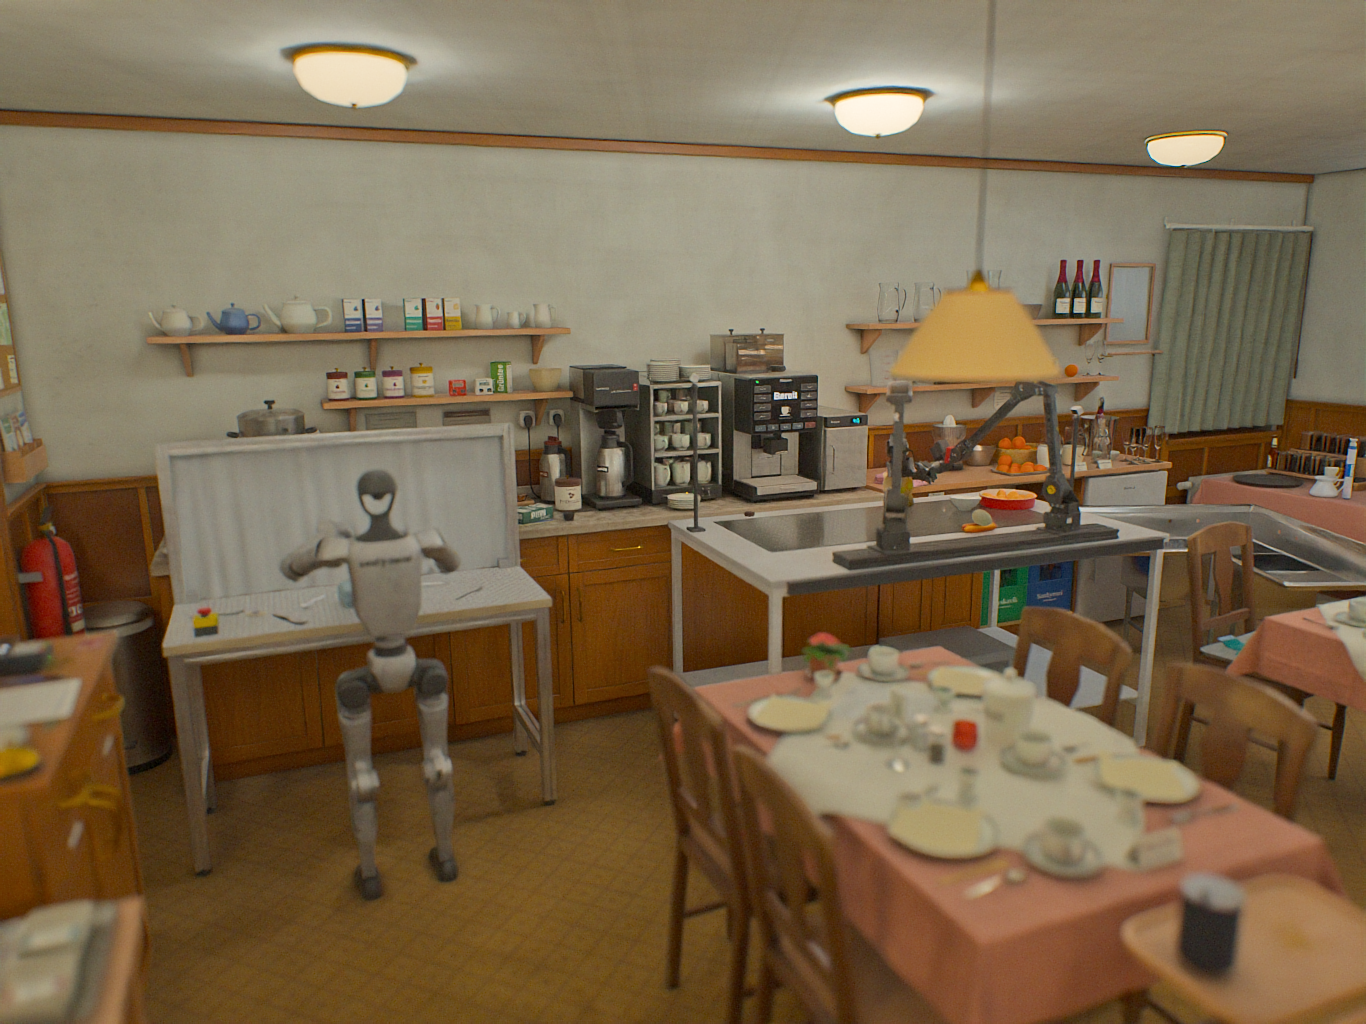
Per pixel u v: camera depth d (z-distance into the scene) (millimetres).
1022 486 5651
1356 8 2555
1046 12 2554
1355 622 3157
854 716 2515
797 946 1942
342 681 2948
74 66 2984
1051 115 4004
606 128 4166
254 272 4044
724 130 4253
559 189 4438
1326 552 4440
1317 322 6179
